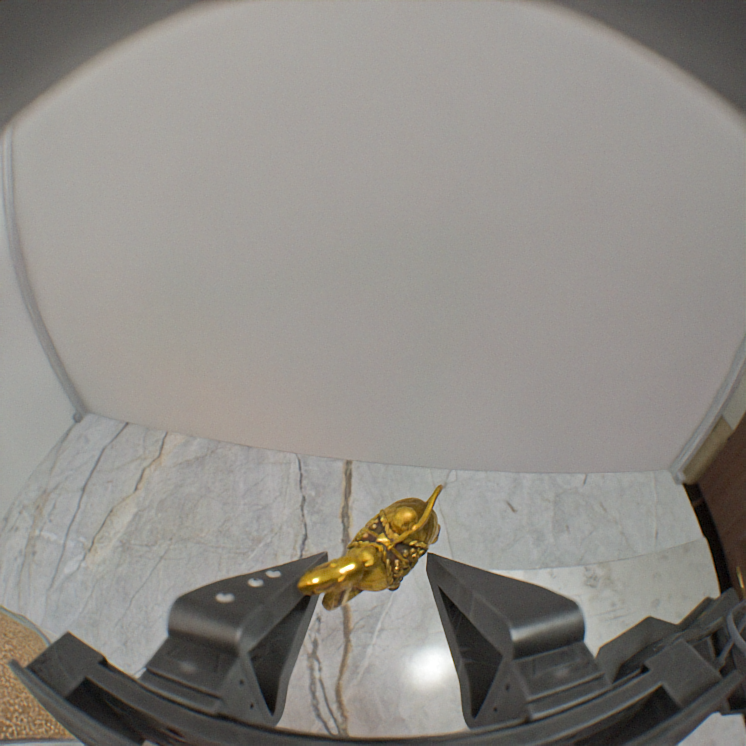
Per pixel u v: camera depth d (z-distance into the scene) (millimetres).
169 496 418
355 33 166
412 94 200
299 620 87
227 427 491
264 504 419
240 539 371
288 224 287
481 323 320
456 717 186
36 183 252
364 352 365
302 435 470
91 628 217
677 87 102
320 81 200
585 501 393
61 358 478
